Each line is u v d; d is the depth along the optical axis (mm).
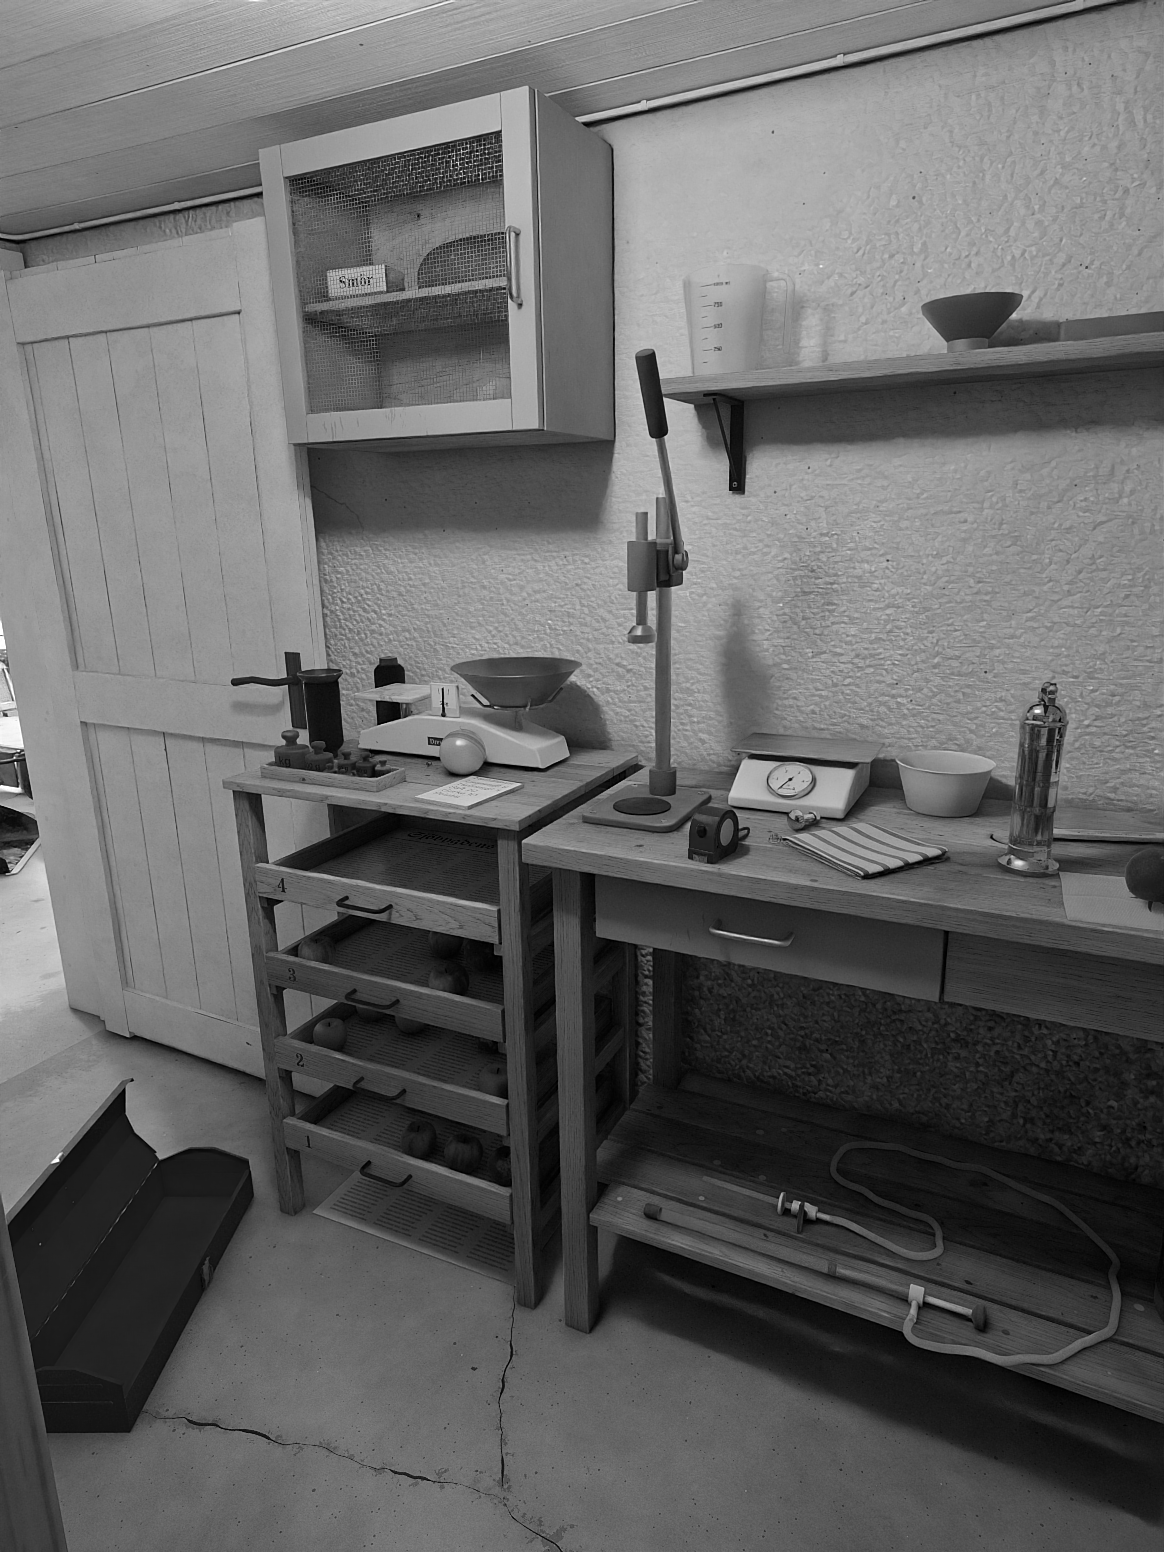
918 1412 1465
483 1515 1327
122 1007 2518
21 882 3694
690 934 1335
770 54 1360
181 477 1980
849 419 1509
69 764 2373
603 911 1390
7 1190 1991
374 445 1694
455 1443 1428
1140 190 1287
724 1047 1891
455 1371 1546
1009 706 1506
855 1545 1283
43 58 1347
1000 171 1348
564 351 1491
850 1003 1749
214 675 2076
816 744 1573
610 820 1433
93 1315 1672
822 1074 1813
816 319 1496
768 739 1614
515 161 1365
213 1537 1310
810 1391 1501
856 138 1414
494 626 1888
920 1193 1583
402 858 1844
